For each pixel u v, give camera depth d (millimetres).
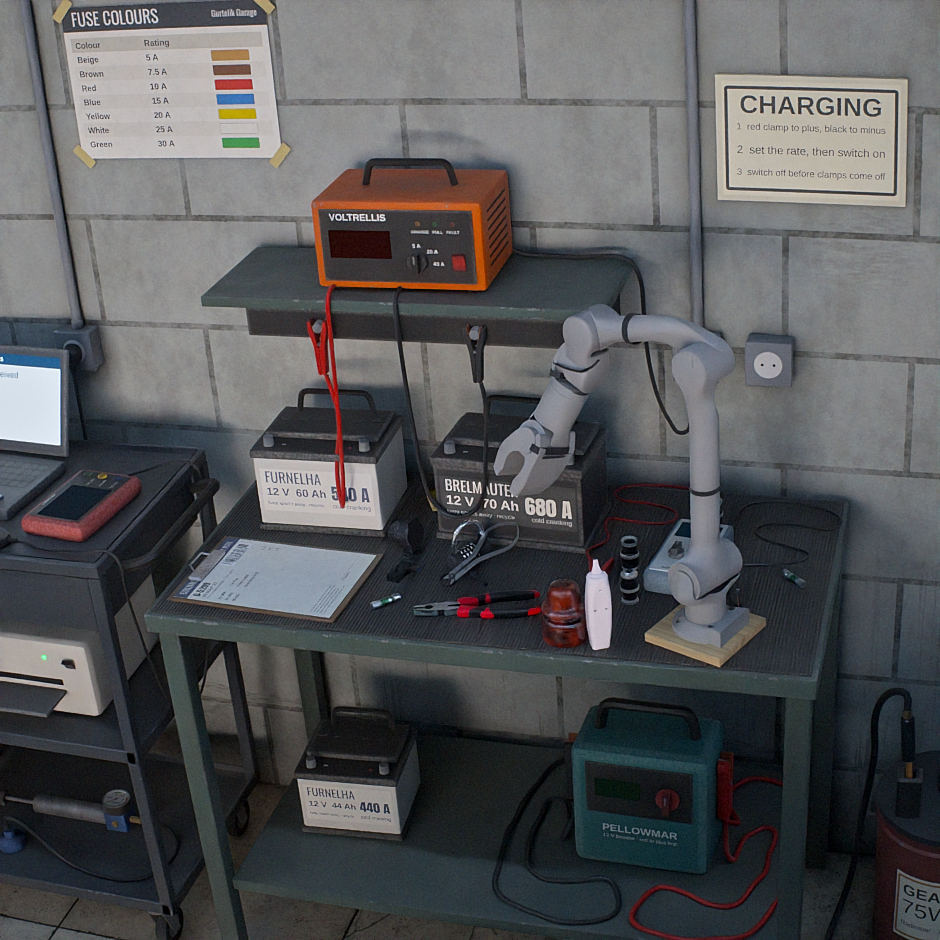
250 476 3383
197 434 3374
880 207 2758
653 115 2801
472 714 3500
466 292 2819
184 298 3235
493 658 2665
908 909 2992
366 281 2838
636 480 3133
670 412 3048
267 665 3600
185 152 3083
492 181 2821
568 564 2877
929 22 2592
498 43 2820
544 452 2669
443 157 2947
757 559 2842
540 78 2828
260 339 3228
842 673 3196
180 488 3183
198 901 3416
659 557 2792
